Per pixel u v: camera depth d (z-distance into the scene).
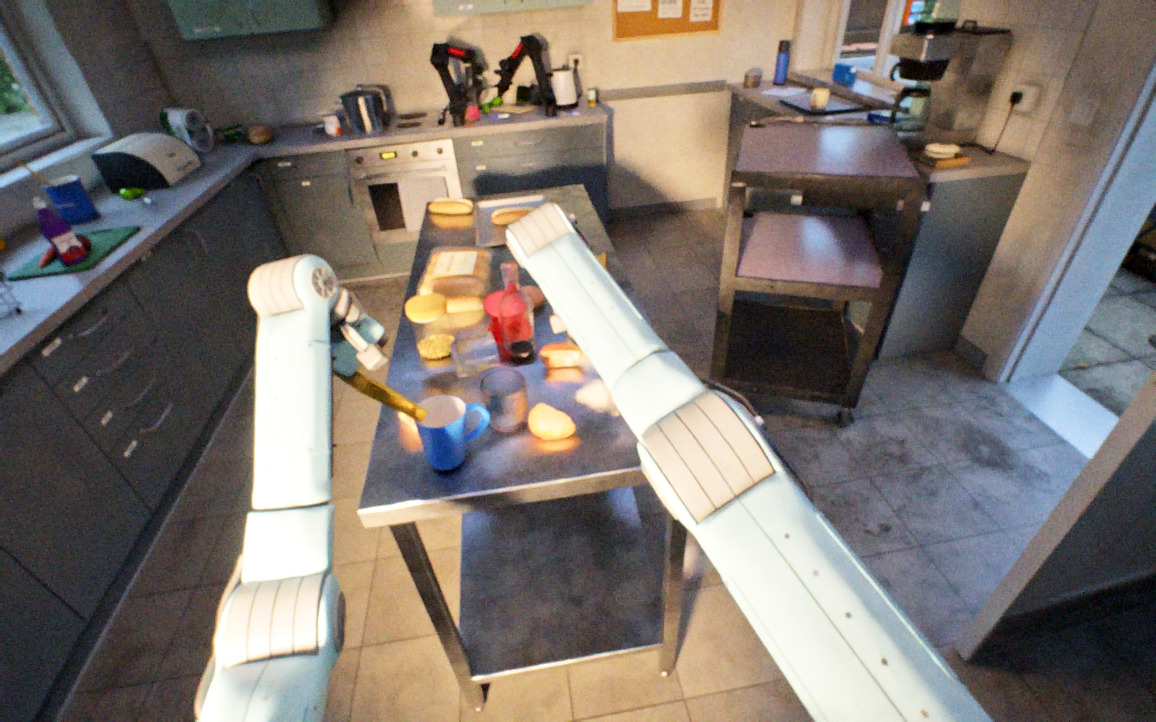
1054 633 1.468
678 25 3.433
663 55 3.532
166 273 2.113
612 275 1.519
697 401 0.474
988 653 1.443
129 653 1.609
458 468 0.961
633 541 1.610
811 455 2.100
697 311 3.003
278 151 2.945
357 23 3.169
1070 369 2.423
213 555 1.881
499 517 1.710
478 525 1.690
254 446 2.324
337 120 3.070
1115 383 2.324
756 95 3.315
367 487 0.937
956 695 0.326
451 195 3.231
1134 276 3.038
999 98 2.155
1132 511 1.144
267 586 0.512
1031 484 1.921
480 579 1.537
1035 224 2.089
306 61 3.239
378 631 1.628
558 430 0.993
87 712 1.476
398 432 1.046
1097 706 1.346
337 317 0.646
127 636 1.653
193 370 2.202
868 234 2.160
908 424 2.202
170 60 3.128
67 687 1.506
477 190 3.280
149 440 1.894
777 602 0.373
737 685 1.448
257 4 2.788
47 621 1.413
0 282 1.719
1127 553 1.279
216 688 0.444
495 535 1.656
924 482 1.959
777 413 2.304
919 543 1.760
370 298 3.351
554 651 1.361
